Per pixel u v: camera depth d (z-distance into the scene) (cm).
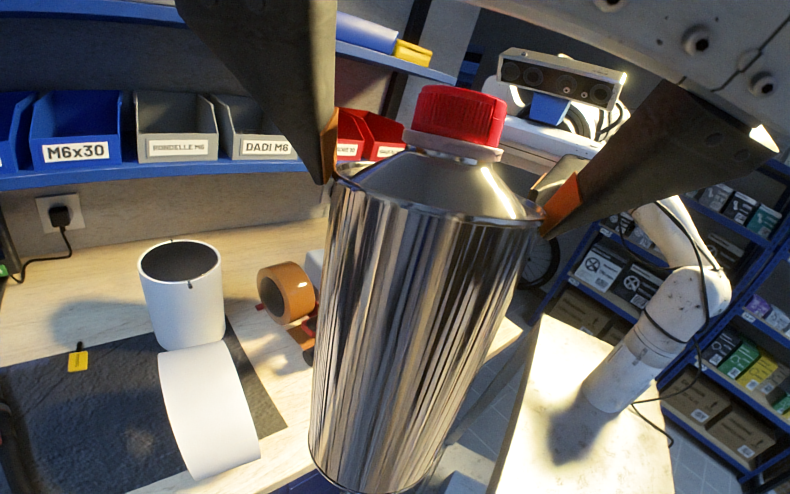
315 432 16.3
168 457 30.3
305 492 59.4
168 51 46.9
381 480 15.4
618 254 187.0
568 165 19.1
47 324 37.7
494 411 151.0
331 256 11.9
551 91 21.2
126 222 58.7
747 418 131.9
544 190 16.6
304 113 8.8
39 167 29.7
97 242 56.1
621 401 50.6
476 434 136.8
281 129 9.6
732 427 135.5
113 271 52.6
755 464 138.3
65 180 32.0
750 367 129.2
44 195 44.3
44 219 45.5
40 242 47.2
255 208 79.3
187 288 37.8
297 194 85.4
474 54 310.0
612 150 9.2
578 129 25.5
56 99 37.5
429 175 10.6
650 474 41.2
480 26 251.8
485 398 92.4
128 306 47.3
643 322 47.3
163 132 52.4
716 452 137.2
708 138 6.6
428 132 11.0
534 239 11.3
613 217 176.6
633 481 39.8
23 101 28.8
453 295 10.4
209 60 52.7
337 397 13.5
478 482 88.2
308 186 86.3
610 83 18.3
